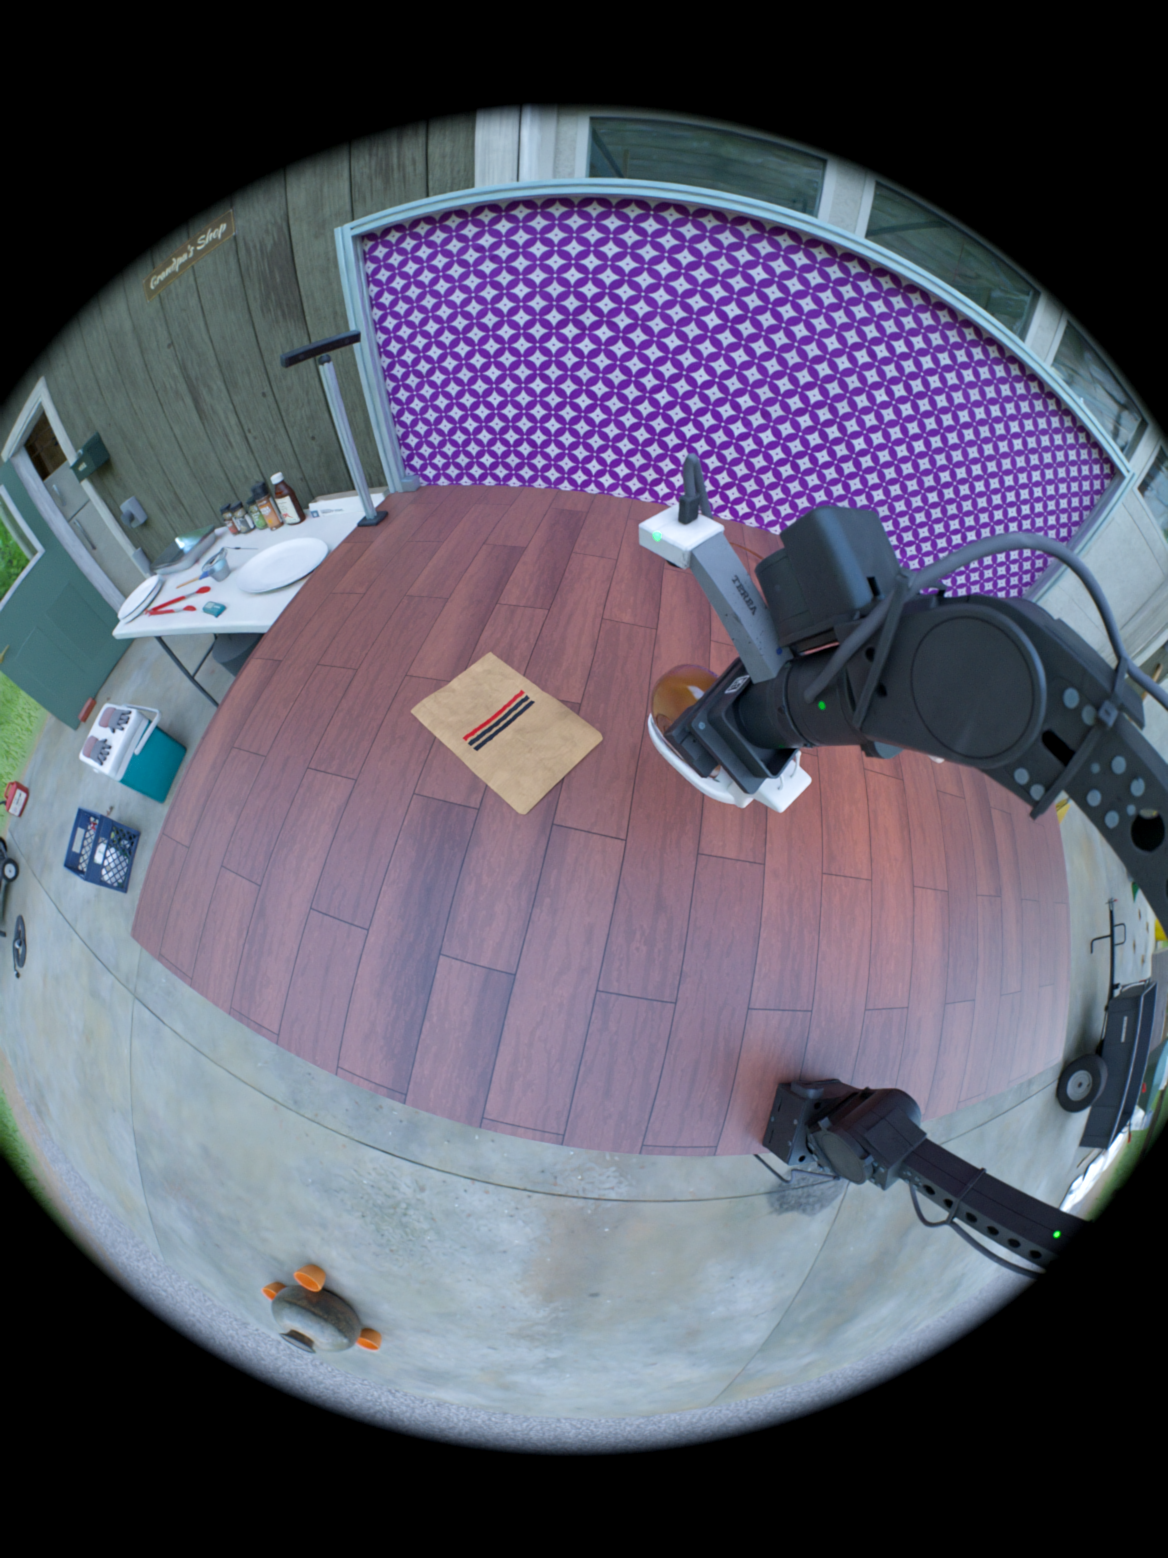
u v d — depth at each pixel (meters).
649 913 0.436
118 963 0.943
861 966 0.405
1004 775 0.087
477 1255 0.671
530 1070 0.358
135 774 1.100
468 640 0.595
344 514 0.972
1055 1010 0.320
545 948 0.417
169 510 0.927
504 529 0.735
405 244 0.220
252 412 0.646
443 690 0.548
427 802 0.482
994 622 0.069
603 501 0.802
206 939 0.381
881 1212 0.639
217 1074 0.855
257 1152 0.739
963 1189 0.080
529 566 0.678
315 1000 0.371
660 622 0.625
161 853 0.422
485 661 0.574
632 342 0.456
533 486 0.826
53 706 1.182
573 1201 0.808
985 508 0.465
